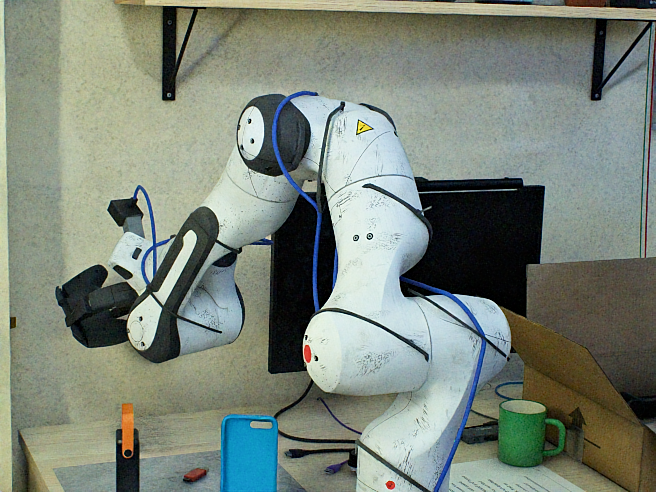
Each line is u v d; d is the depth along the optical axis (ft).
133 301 6.606
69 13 7.228
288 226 7.201
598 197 8.844
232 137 7.739
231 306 6.160
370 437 4.840
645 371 7.871
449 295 4.823
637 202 8.979
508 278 7.831
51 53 7.231
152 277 6.304
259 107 5.182
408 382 4.702
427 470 4.766
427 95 8.191
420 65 8.132
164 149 7.590
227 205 5.710
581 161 8.735
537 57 8.449
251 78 7.715
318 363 4.615
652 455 6.514
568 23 8.491
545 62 8.480
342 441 7.216
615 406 6.587
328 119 5.062
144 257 6.360
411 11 7.249
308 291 7.327
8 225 7.320
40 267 7.437
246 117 5.226
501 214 7.723
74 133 7.367
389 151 4.971
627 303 7.759
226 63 7.637
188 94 7.583
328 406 7.875
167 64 7.484
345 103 5.387
